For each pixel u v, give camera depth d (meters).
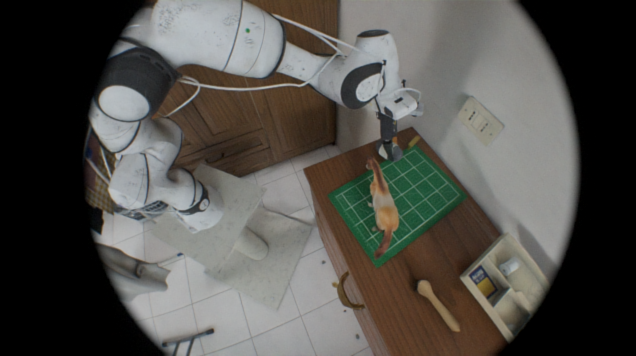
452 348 0.432
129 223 1.448
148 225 1.446
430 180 0.667
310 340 1.105
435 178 0.671
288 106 1.279
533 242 0.488
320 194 0.648
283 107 1.268
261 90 1.117
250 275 1.277
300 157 1.763
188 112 1.021
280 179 1.653
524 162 0.458
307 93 1.265
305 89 1.237
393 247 0.560
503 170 0.520
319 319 1.163
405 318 0.473
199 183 0.681
